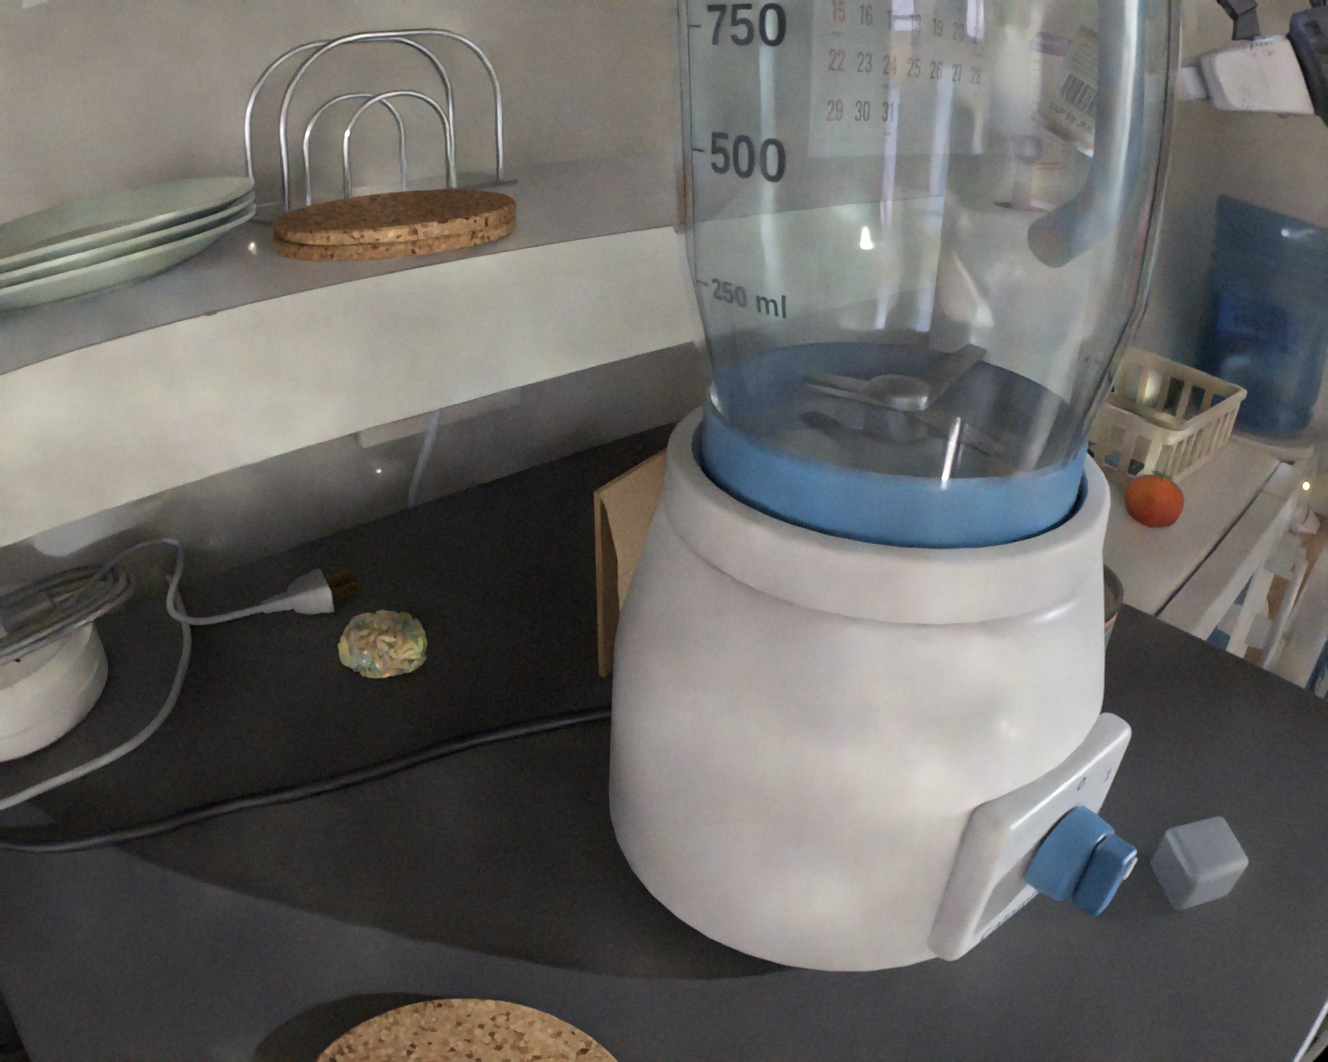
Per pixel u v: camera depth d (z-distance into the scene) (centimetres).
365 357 30.9
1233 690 38.2
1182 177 136.6
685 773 24.4
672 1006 25.5
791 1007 25.3
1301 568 69.5
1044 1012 24.1
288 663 40.5
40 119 36.1
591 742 36.6
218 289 29.2
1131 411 86.0
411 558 49.2
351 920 27.9
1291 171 140.7
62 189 38.9
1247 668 39.6
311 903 28.4
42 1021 20.8
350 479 58.1
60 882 27.1
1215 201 154.1
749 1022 24.9
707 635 23.3
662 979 26.4
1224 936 25.4
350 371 30.7
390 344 31.3
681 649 24.1
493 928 28.1
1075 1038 22.9
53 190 38.5
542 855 31.1
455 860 30.7
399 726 37.1
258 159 46.0
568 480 57.8
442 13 49.3
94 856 28.7
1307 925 24.5
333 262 32.0
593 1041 23.6
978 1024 24.1
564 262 34.9
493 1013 24.4
